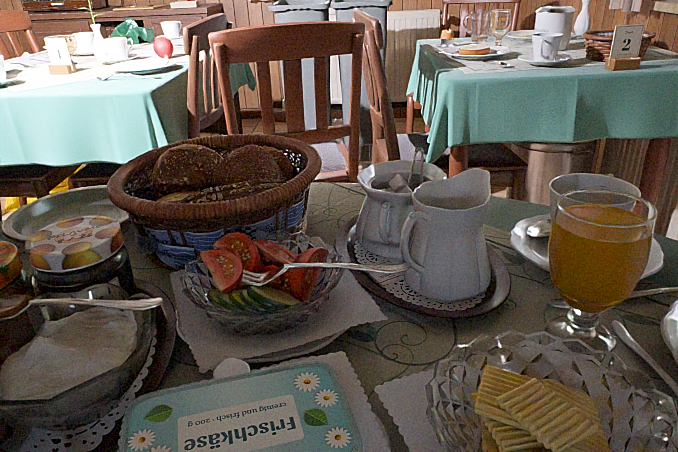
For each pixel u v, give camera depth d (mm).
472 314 444
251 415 305
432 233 456
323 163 1661
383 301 492
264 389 323
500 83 1366
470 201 487
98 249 421
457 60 1622
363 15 1467
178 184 611
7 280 401
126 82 1546
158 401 314
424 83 1760
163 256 528
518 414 289
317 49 1350
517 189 1629
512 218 636
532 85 1365
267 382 328
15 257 411
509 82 1364
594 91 1363
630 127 1393
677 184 1546
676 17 1758
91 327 389
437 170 558
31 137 1496
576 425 285
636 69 1374
